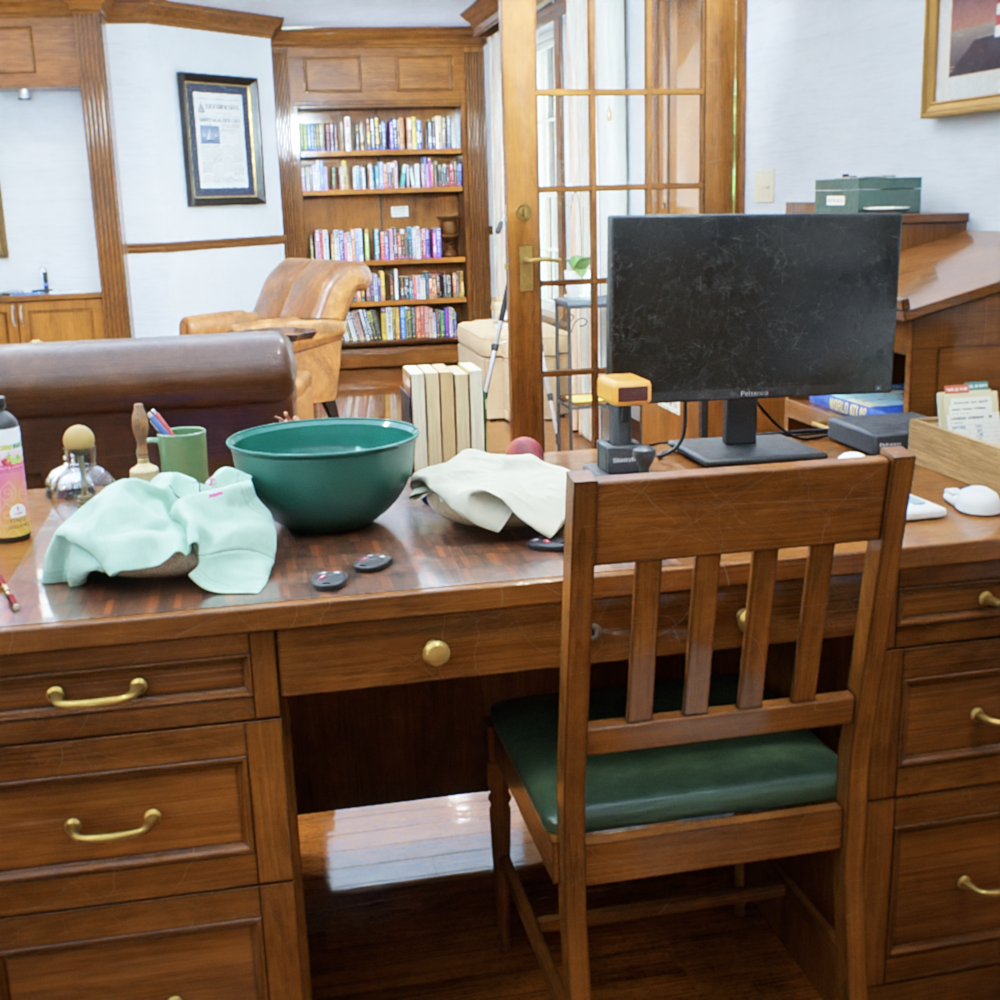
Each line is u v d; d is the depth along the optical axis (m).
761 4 4.159
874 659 1.531
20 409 2.916
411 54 8.654
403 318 9.134
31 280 7.305
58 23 6.773
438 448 2.109
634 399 1.941
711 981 1.929
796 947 1.963
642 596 1.435
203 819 1.519
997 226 2.954
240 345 3.009
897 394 2.813
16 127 7.092
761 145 4.254
